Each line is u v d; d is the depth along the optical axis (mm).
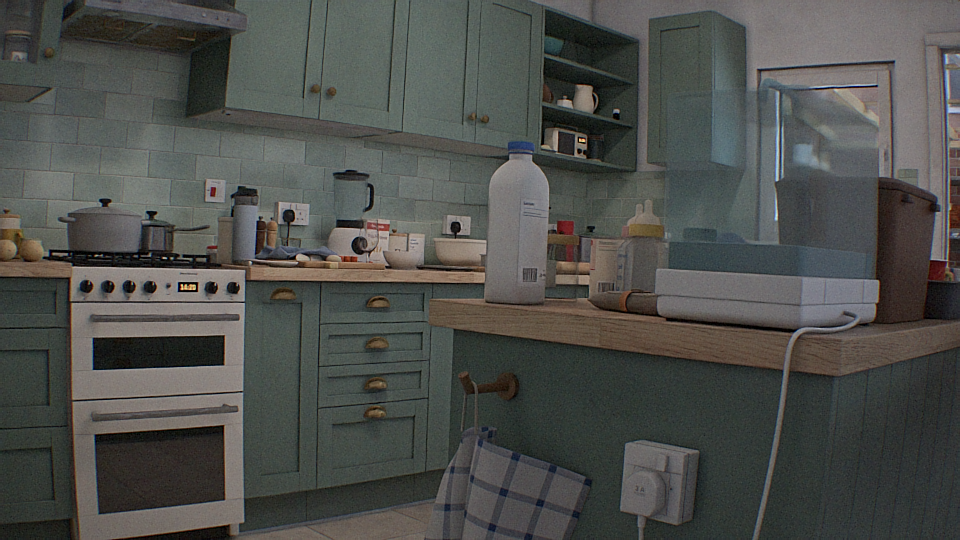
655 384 1044
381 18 3355
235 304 2684
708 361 991
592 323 1097
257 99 2989
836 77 3727
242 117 3140
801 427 900
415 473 3352
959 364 1304
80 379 2323
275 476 2835
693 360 1006
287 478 2868
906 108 3455
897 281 1145
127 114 2964
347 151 3672
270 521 2898
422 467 3289
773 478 923
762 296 943
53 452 2281
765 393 935
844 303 1002
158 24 2648
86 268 2330
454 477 1181
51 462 2283
